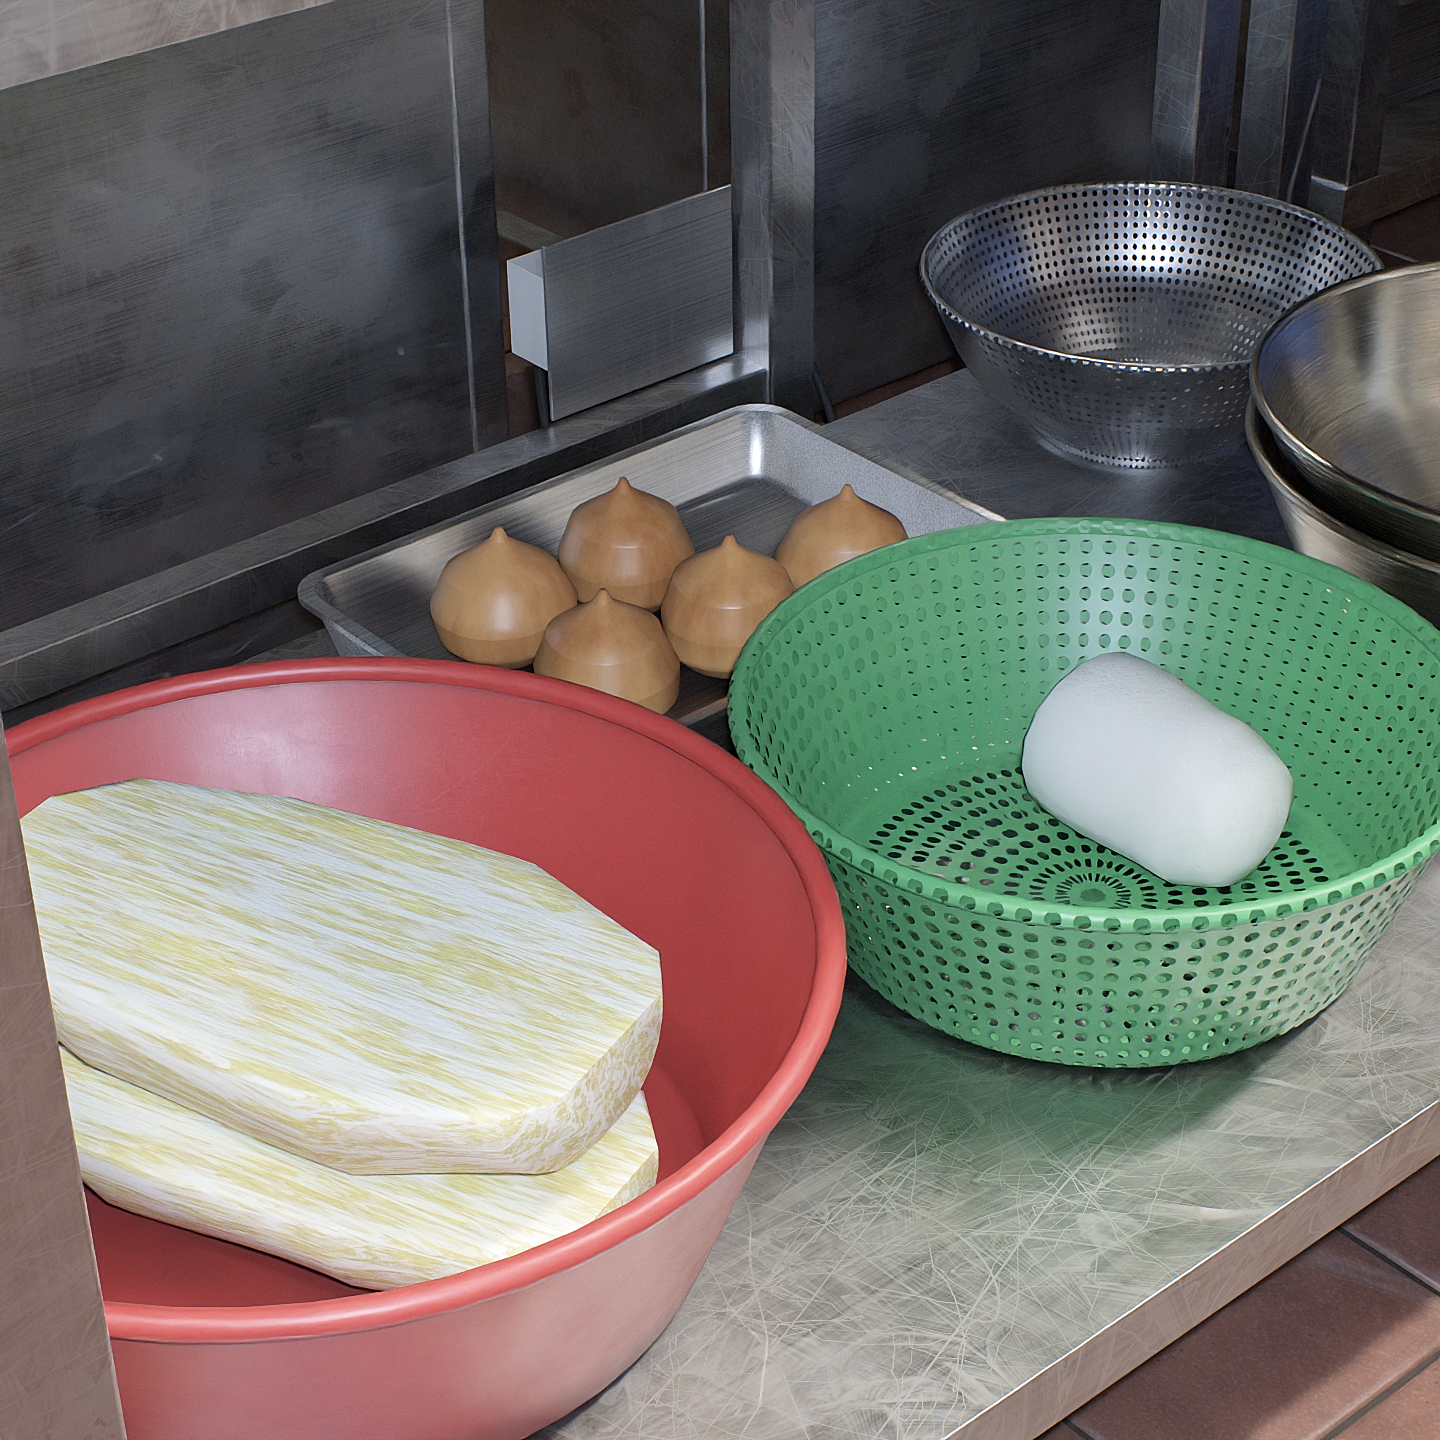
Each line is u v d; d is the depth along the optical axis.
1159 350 1.884
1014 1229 1.177
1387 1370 1.384
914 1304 1.142
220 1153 1.110
